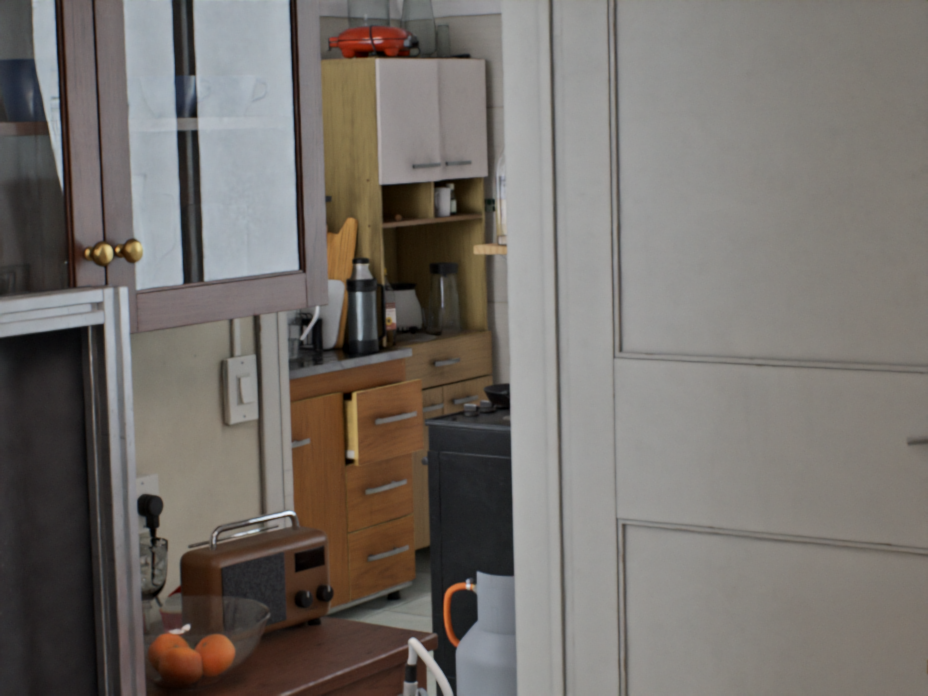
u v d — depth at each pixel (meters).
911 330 3.850
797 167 3.939
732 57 3.987
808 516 3.997
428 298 7.543
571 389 4.259
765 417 4.023
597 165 4.165
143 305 2.823
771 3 3.930
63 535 2.331
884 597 3.942
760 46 3.952
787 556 4.044
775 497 4.031
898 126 3.819
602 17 4.120
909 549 3.894
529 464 4.394
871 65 3.834
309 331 6.911
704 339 4.090
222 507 3.406
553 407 4.330
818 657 4.032
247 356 3.417
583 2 4.140
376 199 6.847
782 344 3.998
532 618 4.435
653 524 4.193
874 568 3.946
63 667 2.351
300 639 3.125
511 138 4.327
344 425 6.574
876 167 3.851
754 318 4.025
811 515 3.993
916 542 3.881
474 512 5.120
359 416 6.525
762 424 4.029
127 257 2.754
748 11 3.958
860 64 3.846
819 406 3.958
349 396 6.942
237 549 3.069
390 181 6.859
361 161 6.866
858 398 3.912
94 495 2.330
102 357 2.297
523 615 4.448
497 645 4.713
